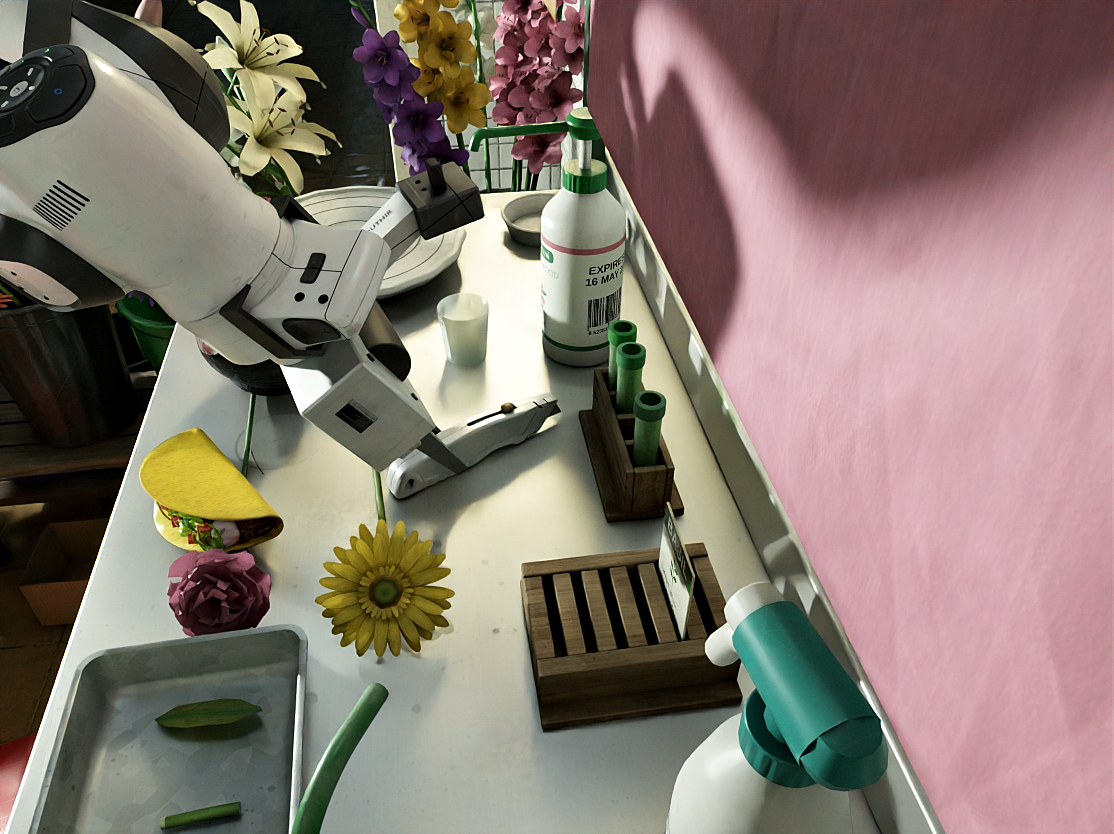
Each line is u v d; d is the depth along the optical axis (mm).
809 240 198
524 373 789
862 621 189
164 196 420
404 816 474
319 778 305
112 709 520
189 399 758
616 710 516
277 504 659
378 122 3546
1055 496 124
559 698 516
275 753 500
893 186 160
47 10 486
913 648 168
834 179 183
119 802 478
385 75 968
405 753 503
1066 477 122
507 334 838
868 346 175
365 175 3146
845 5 171
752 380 244
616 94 382
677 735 512
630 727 516
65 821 457
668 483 626
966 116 136
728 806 352
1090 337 115
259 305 474
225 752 501
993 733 145
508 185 1663
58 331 1213
